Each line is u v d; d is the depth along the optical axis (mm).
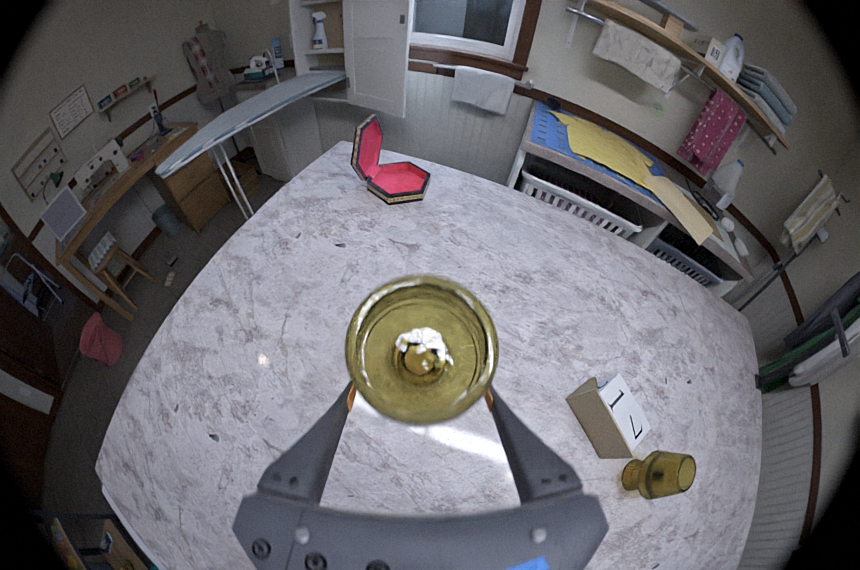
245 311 450
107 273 831
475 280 539
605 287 557
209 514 211
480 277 544
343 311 475
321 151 1826
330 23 988
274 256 533
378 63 941
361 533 59
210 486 245
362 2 714
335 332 449
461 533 60
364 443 346
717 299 573
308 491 77
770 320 628
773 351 541
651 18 448
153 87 883
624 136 945
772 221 602
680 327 500
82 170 515
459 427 372
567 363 443
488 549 53
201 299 449
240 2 860
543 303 518
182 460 255
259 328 434
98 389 691
